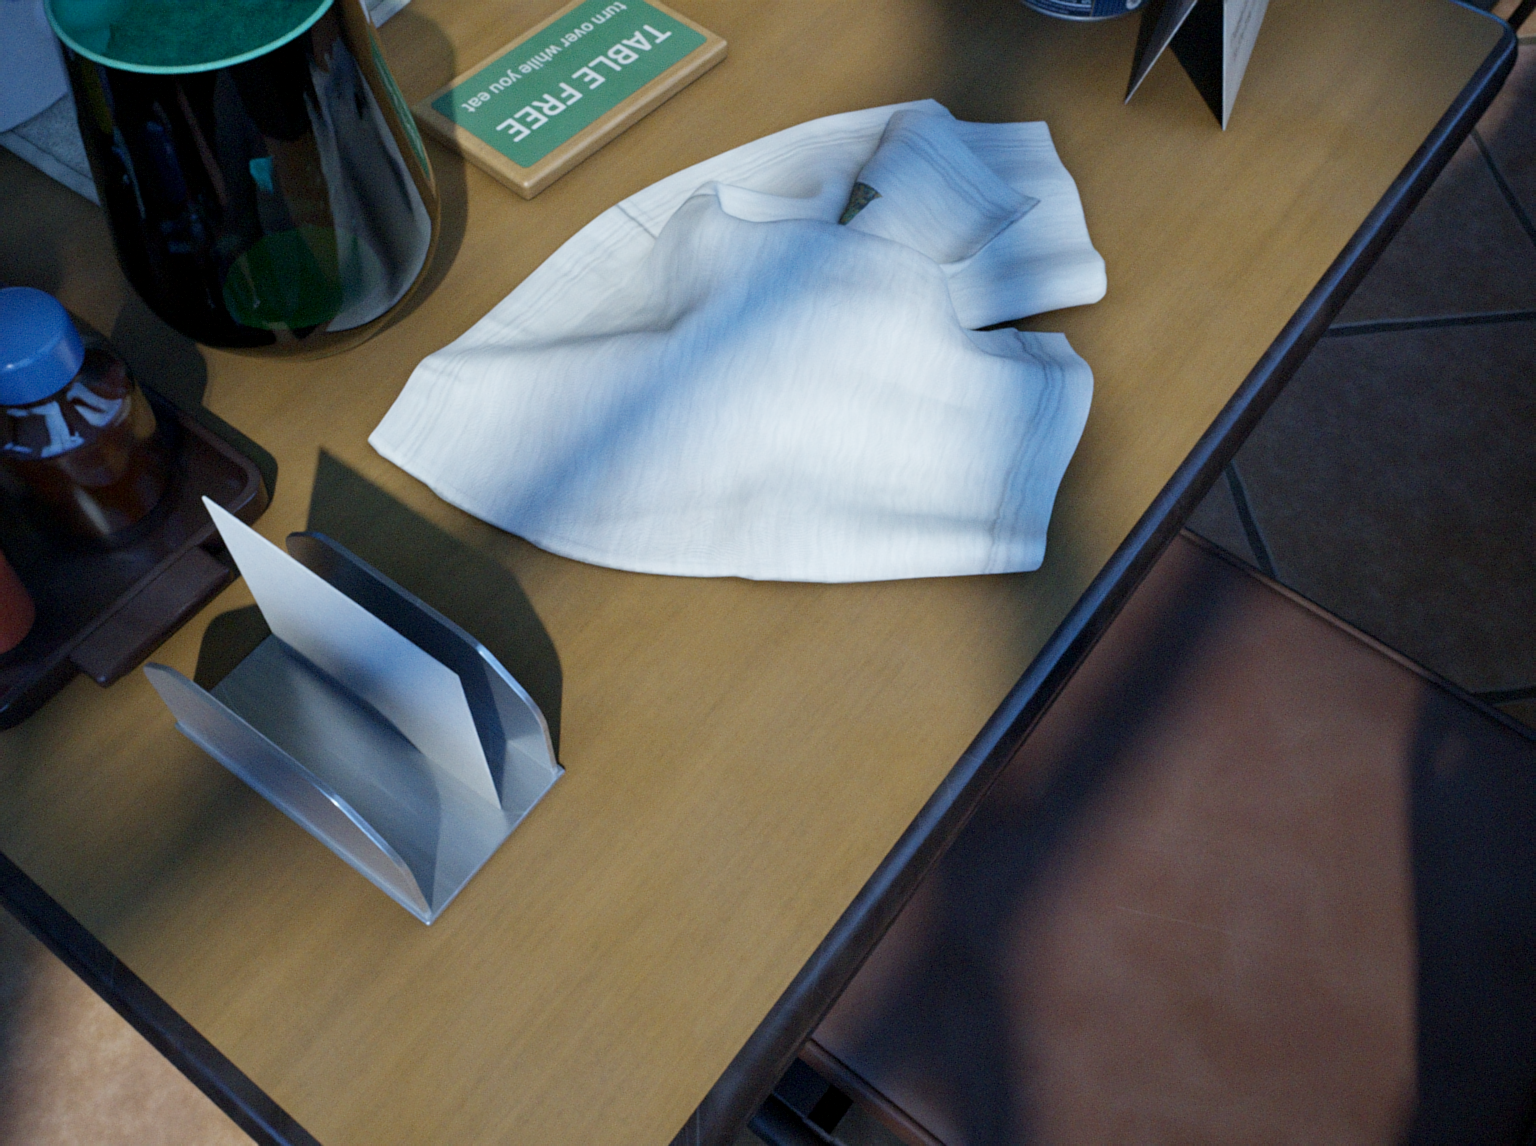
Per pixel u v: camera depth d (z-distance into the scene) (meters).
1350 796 0.765
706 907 0.468
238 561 0.464
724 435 0.555
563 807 0.486
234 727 0.432
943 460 0.558
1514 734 0.792
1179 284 0.618
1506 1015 0.703
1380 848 0.750
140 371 0.587
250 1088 0.436
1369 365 1.544
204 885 0.470
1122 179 0.653
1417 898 0.735
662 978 0.455
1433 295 1.600
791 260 0.542
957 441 0.553
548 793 0.489
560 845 0.479
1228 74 0.656
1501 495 1.454
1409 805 0.763
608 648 0.519
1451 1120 0.679
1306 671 0.805
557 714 0.505
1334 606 1.381
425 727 0.466
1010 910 0.726
